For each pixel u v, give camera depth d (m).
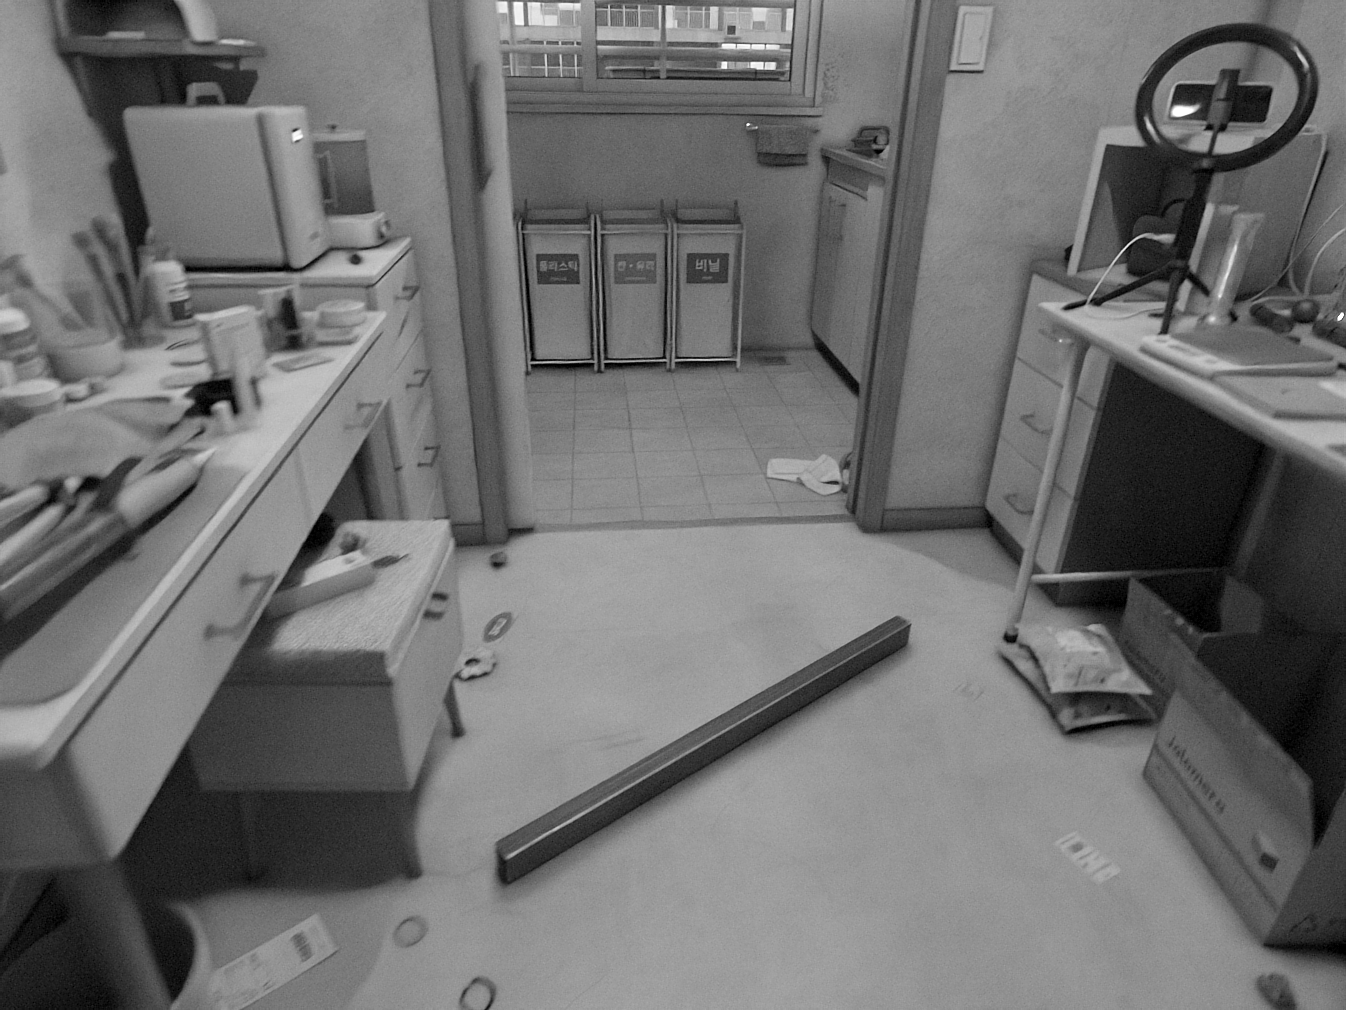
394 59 1.712
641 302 3.426
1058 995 1.165
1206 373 1.224
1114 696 1.656
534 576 2.106
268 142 1.398
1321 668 1.421
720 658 1.823
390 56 1.709
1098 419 1.793
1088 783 1.516
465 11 1.735
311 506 1.091
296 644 1.109
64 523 0.793
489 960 1.199
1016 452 2.124
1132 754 1.582
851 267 3.189
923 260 2.009
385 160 1.796
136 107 1.372
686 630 1.912
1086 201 1.787
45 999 0.957
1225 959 1.216
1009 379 2.173
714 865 1.347
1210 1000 1.162
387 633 1.133
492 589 2.051
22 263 1.152
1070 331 1.573
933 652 1.853
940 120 1.868
